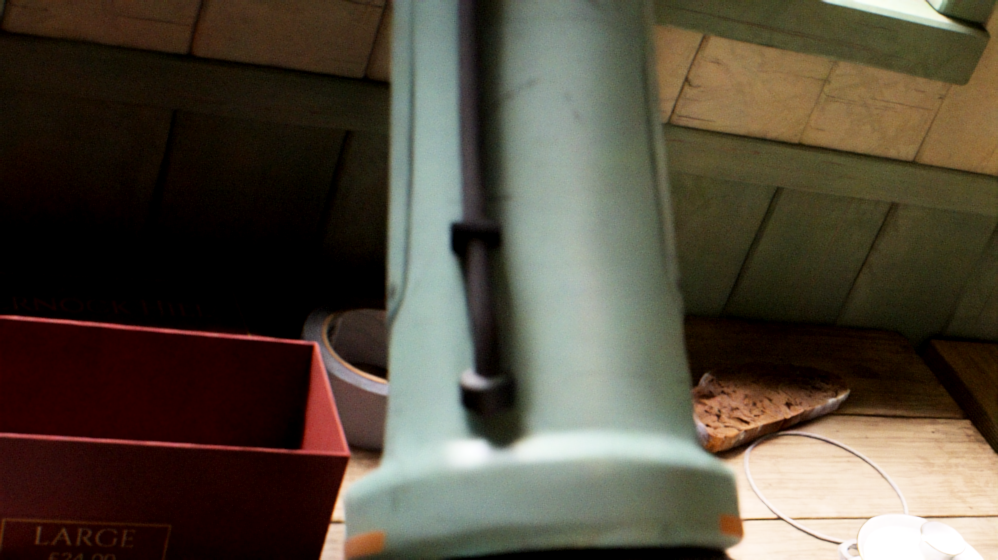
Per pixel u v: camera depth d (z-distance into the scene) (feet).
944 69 4.174
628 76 1.300
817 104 4.130
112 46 3.057
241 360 2.828
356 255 3.696
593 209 1.231
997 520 4.193
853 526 3.881
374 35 3.365
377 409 3.252
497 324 1.150
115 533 2.547
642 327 1.223
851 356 4.557
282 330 3.492
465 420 1.147
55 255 3.283
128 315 3.120
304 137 3.432
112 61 3.063
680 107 3.907
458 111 1.206
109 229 3.316
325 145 3.472
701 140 3.977
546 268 1.200
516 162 1.222
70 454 2.412
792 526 3.770
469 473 1.122
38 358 2.621
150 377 2.756
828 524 3.842
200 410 2.852
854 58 4.002
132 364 2.722
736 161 4.077
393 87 1.287
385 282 3.787
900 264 4.647
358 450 3.289
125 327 2.673
